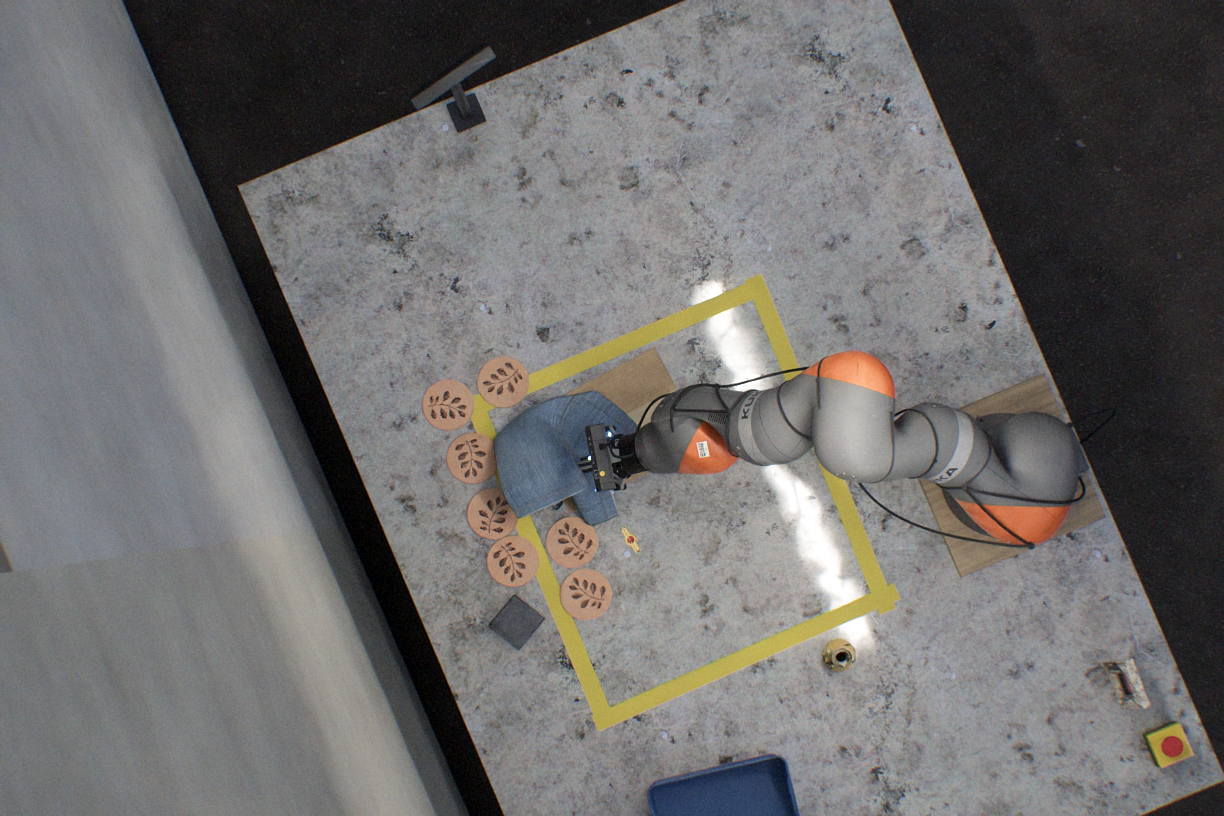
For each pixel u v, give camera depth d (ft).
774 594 17.929
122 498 11.954
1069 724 17.900
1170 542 20.673
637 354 17.984
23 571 9.494
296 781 13.340
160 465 13.338
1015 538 16.573
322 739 14.785
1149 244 20.750
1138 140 20.778
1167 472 20.691
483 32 20.808
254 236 20.755
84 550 10.674
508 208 18.017
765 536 17.942
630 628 17.922
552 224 18.013
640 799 17.884
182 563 12.767
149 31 20.809
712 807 17.862
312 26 20.810
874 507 17.949
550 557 17.938
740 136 18.032
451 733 20.627
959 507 17.755
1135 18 20.809
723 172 18.024
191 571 12.920
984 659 17.914
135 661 10.736
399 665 20.182
